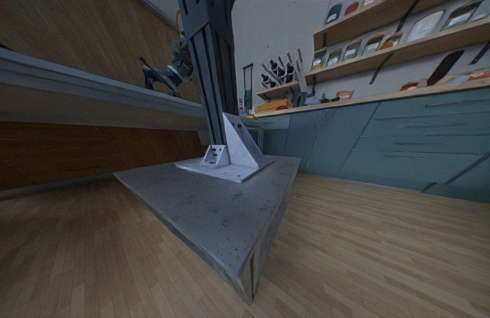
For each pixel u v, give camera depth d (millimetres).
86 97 231
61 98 320
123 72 711
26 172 635
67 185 964
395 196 763
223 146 242
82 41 573
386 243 429
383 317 253
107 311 267
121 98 269
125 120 699
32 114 507
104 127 816
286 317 255
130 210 647
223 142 259
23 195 821
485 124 535
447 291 294
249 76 1445
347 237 456
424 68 796
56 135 676
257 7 1086
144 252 406
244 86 1501
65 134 699
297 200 729
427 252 394
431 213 591
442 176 689
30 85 185
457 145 605
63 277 335
